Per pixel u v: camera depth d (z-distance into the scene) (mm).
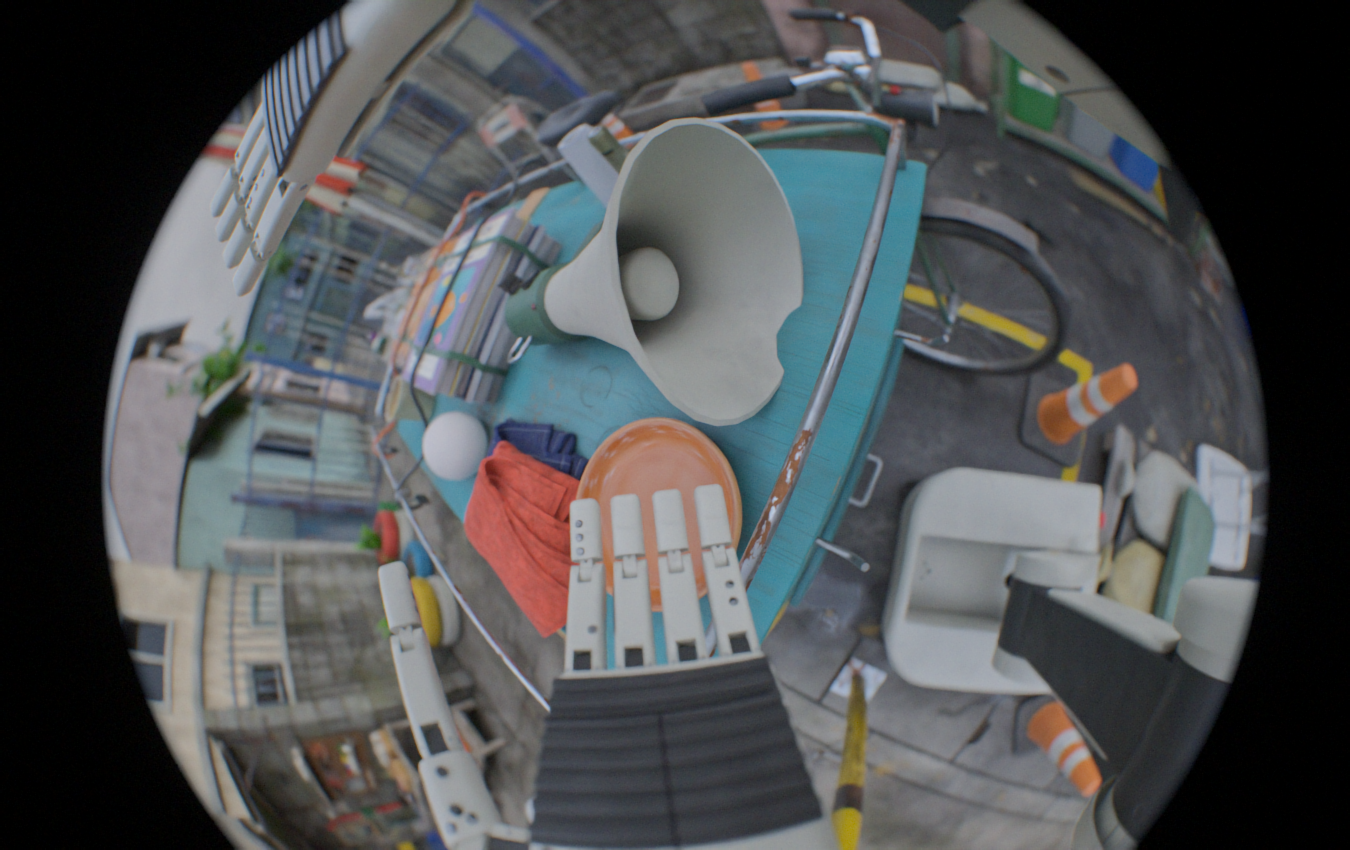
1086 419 515
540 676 1655
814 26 739
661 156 139
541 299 278
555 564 308
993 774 613
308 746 774
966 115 733
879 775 842
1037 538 493
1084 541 411
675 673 98
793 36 885
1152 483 374
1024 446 773
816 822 52
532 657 1694
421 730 72
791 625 1095
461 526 2160
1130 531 463
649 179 158
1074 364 658
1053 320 417
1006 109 504
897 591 661
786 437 253
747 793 60
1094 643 147
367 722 1222
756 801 58
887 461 1004
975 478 583
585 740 76
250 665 1209
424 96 1476
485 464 315
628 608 130
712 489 159
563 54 1298
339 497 3047
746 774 65
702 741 76
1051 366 714
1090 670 137
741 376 255
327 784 821
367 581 2241
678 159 153
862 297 174
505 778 1843
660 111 1633
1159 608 267
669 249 252
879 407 545
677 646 125
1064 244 612
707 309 272
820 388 181
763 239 232
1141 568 369
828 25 675
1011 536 528
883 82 849
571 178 2135
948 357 872
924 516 633
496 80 1566
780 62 1125
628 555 149
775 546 249
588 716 84
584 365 363
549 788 62
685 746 75
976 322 862
